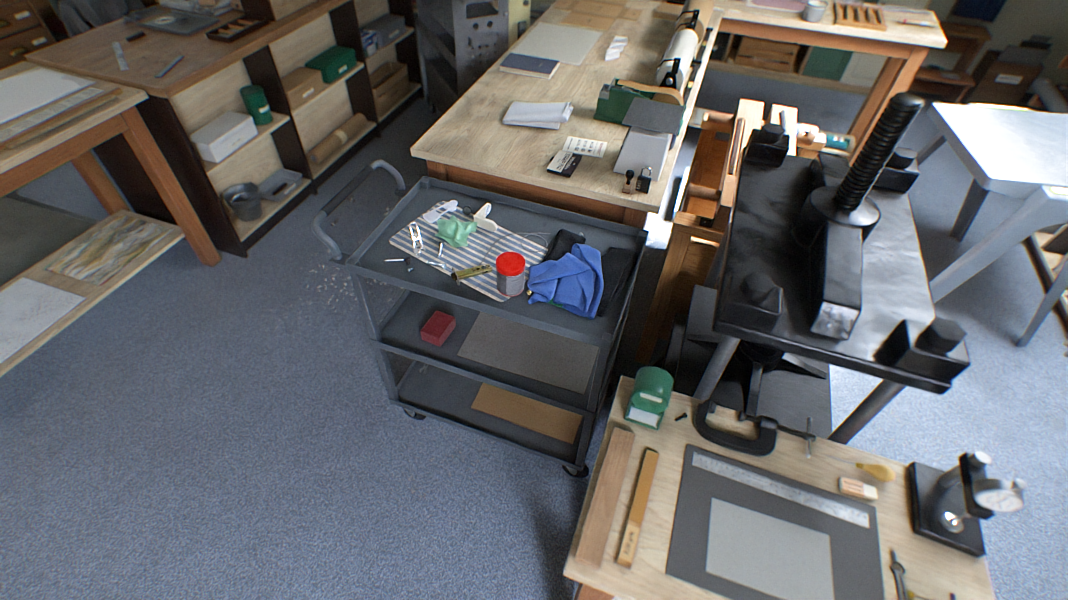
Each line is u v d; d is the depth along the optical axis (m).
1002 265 2.730
